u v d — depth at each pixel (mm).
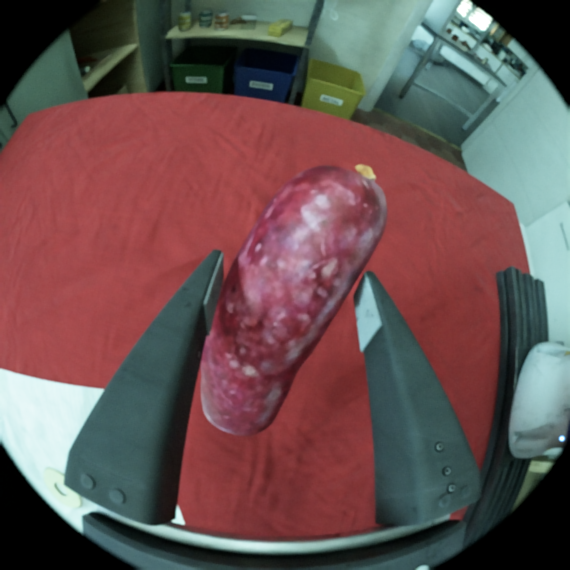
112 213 254
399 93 1714
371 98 1373
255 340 111
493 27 1654
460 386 267
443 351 277
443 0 707
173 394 64
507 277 308
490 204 394
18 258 208
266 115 339
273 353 113
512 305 289
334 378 246
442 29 897
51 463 142
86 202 251
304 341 116
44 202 237
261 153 313
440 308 294
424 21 1043
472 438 246
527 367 231
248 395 121
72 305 215
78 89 526
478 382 274
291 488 202
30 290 203
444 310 294
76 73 463
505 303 306
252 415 128
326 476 211
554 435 133
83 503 135
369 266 291
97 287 227
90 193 255
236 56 1170
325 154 332
